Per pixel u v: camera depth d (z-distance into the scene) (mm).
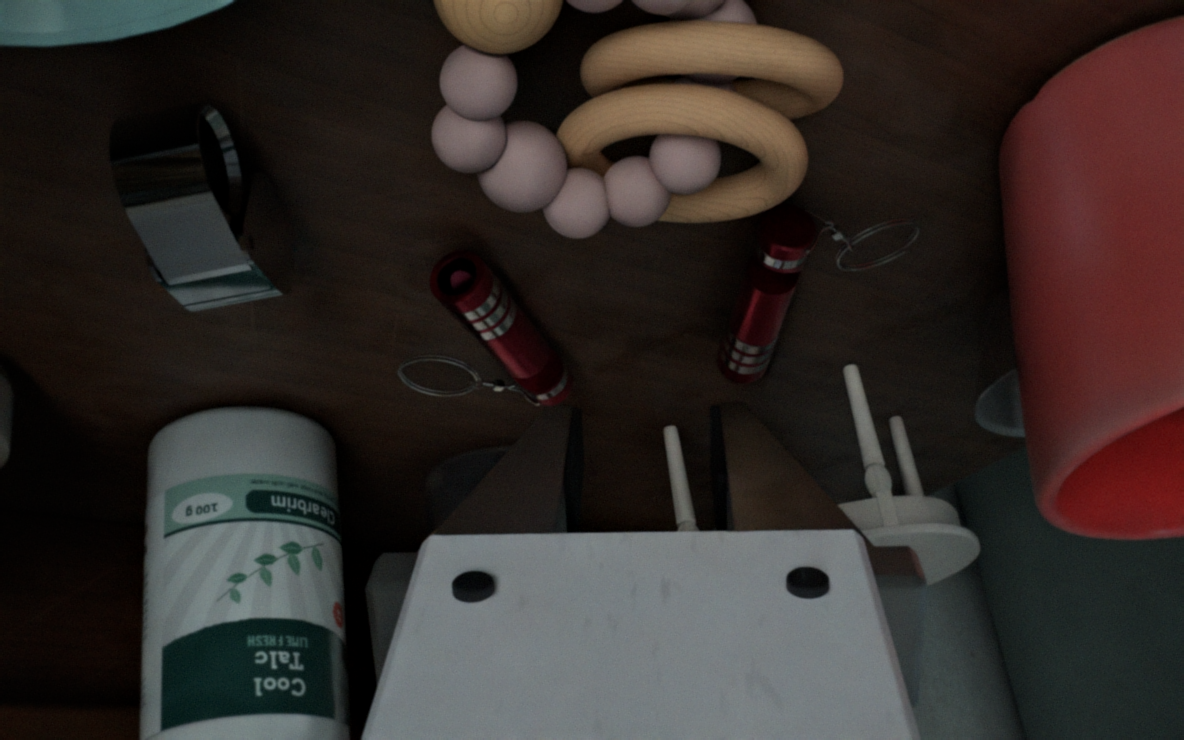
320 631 394
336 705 390
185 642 380
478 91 252
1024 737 790
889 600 213
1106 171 294
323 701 385
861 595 184
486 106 254
